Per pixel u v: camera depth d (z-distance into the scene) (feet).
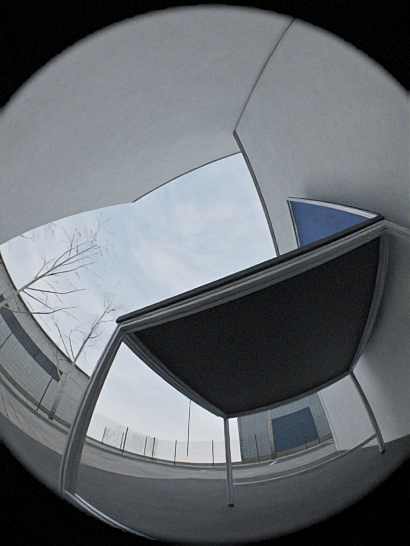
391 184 1.043
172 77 1.523
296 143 2.791
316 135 2.011
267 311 1.755
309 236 3.914
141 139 3.776
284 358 2.207
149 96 1.906
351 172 1.756
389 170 0.952
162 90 1.864
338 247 1.302
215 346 1.995
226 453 2.395
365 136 1.003
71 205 5.086
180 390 2.400
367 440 1.007
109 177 5.271
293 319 1.832
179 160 8.153
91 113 1.470
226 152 10.467
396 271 1.489
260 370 2.323
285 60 0.902
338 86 0.678
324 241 1.410
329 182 2.507
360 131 1.025
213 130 5.390
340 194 2.354
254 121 3.885
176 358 2.116
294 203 3.936
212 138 6.410
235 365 2.215
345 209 1.952
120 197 9.404
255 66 1.463
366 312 1.904
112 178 5.574
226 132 6.091
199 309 1.575
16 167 0.975
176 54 0.864
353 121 1.006
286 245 7.169
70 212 5.680
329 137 1.735
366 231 1.238
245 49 0.870
